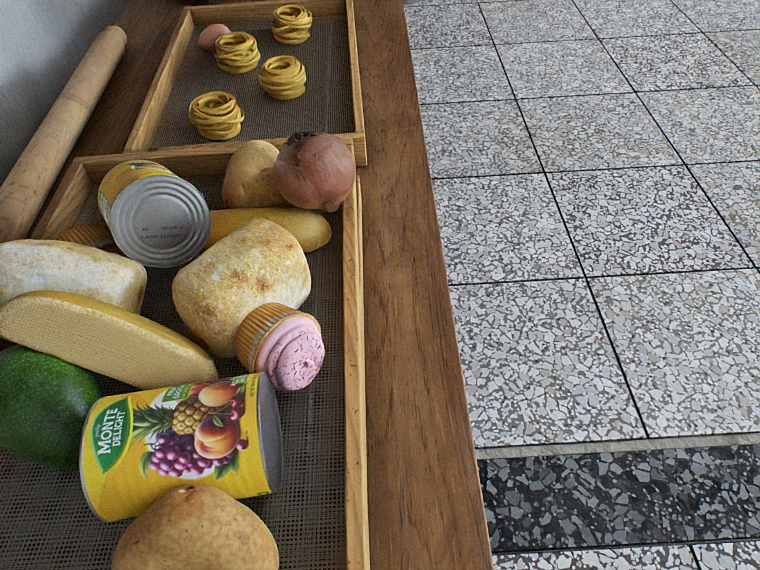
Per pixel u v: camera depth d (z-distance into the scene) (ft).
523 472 1.920
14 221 1.921
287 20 2.807
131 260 1.359
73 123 2.364
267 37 2.973
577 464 1.931
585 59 3.917
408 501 1.322
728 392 2.097
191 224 1.424
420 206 2.055
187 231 1.422
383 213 2.037
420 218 2.010
